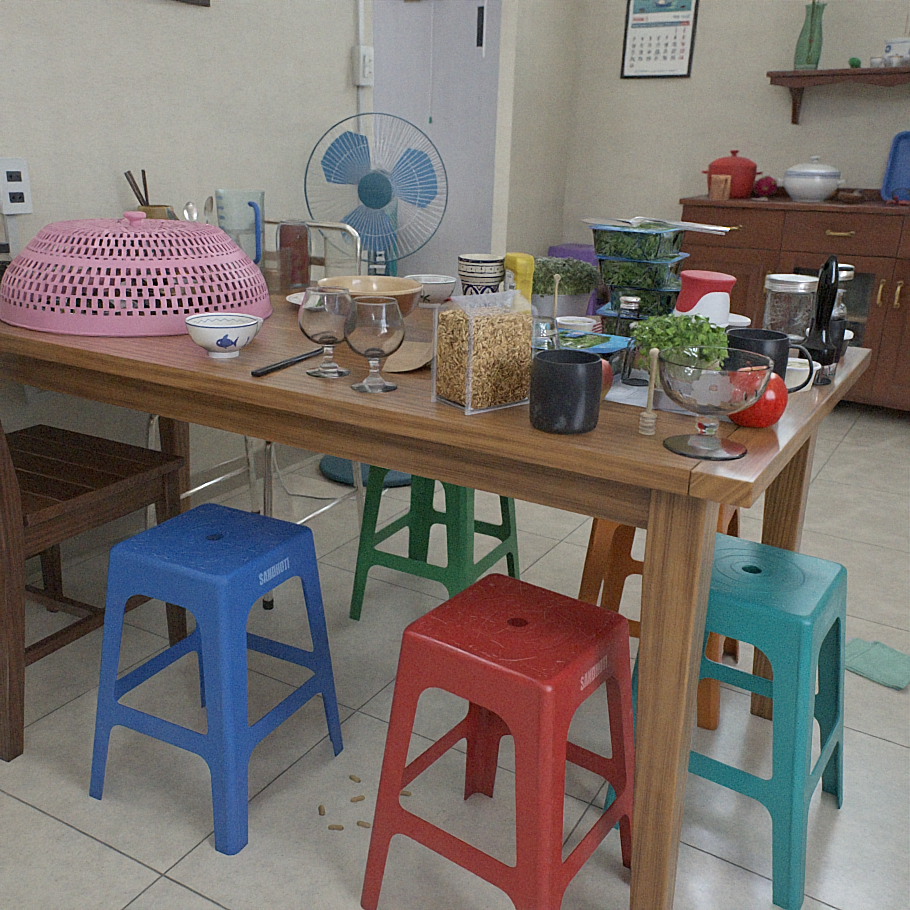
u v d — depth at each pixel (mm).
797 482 1767
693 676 1247
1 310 1774
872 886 1542
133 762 1764
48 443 2053
